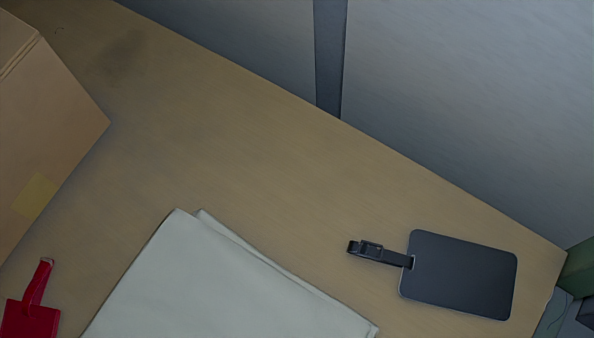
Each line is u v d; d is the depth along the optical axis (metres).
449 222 0.446
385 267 0.432
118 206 0.467
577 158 0.390
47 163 0.441
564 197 0.451
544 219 0.510
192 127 0.498
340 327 0.332
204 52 0.537
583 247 0.403
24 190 0.428
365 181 0.466
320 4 0.433
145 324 0.336
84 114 0.456
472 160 0.506
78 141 0.469
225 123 0.498
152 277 0.351
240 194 0.466
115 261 0.445
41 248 0.453
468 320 0.409
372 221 0.450
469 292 0.415
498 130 0.433
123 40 0.552
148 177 0.478
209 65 0.529
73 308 0.428
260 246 0.445
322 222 0.452
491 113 0.419
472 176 0.534
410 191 0.460
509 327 0.404
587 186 0.412
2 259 0.442
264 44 0.567
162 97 0.515
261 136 0.490
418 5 0.361
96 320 0.339
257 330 0.333
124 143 0.495
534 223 0.532
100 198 0.471
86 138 0.478
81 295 0.433
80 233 0.458
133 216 0.462
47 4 0.589
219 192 0.468
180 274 0.352
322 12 0.442
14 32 0.352
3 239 0.431
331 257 0.438
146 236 0.454
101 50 0.548
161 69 0.531
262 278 0.350
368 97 0.530
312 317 0.336
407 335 0.407
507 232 0.439
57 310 0.421
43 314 0.420
